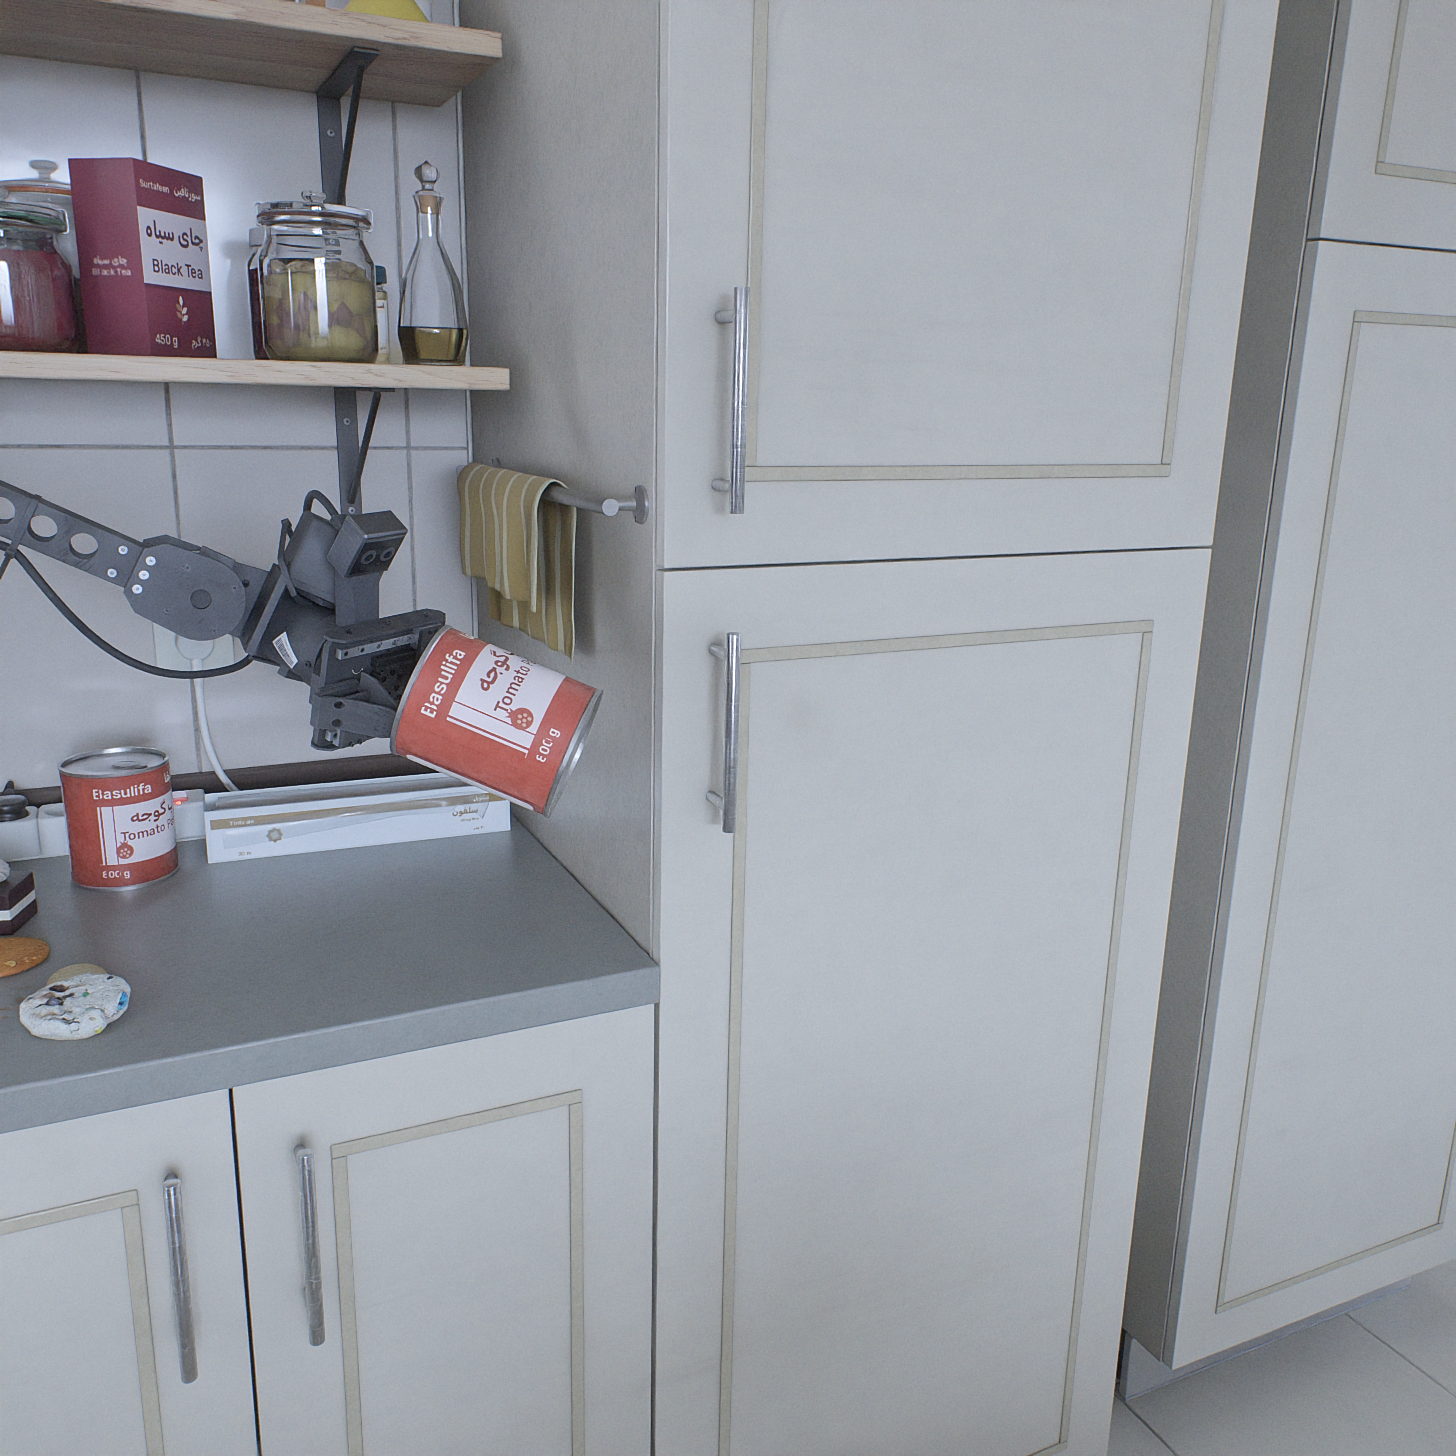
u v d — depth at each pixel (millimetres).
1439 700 1637
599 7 1033
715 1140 1181
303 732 1512
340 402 1439
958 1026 1279
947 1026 1273
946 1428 1414
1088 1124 1397
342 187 1339
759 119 966
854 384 1057
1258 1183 1714
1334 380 1424
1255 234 1437
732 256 985
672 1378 1226
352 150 1388
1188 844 1610
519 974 1078
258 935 1144
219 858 1314
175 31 1136
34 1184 924
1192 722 1586
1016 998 1305
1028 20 1046
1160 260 1162
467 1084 1056
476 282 1429
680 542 1023
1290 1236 1774
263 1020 991
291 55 1207
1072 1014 1346
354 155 1390
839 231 1018
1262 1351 1926
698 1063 1152
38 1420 967
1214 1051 1611
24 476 1327
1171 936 1652
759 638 1075
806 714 1113
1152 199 1142
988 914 1261
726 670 1025
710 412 1007
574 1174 1120
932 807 1198
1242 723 1520
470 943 1136
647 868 1113
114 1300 970
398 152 1408
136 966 1078
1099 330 1151
